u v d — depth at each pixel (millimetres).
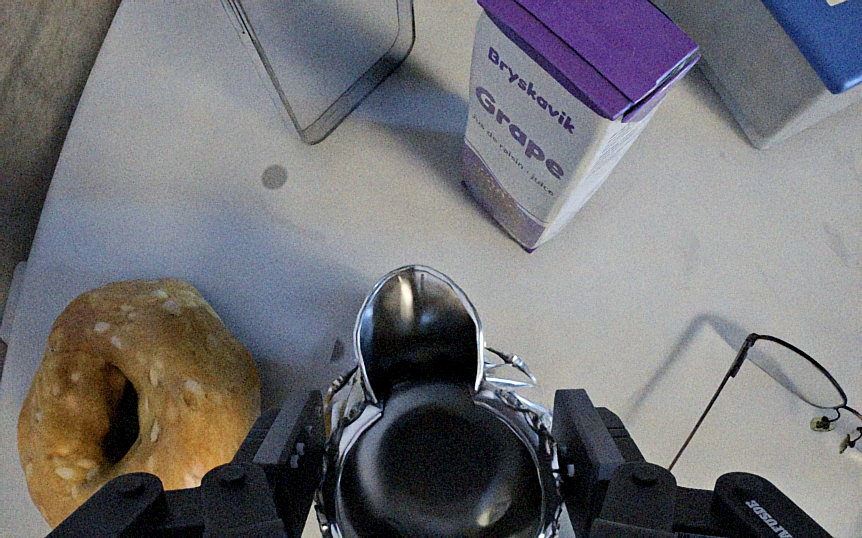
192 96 251
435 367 150
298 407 124
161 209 238
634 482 91
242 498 88
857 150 240
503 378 162
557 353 221
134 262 233
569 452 119
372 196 237
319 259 232
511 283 228
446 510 192
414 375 152
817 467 207
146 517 83
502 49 128
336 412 163
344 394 166
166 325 190
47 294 231
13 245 339
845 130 242
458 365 139
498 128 162
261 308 227
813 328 221
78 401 186
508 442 195
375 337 120
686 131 242
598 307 225
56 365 182
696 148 240
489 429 197
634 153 240
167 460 167
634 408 216
